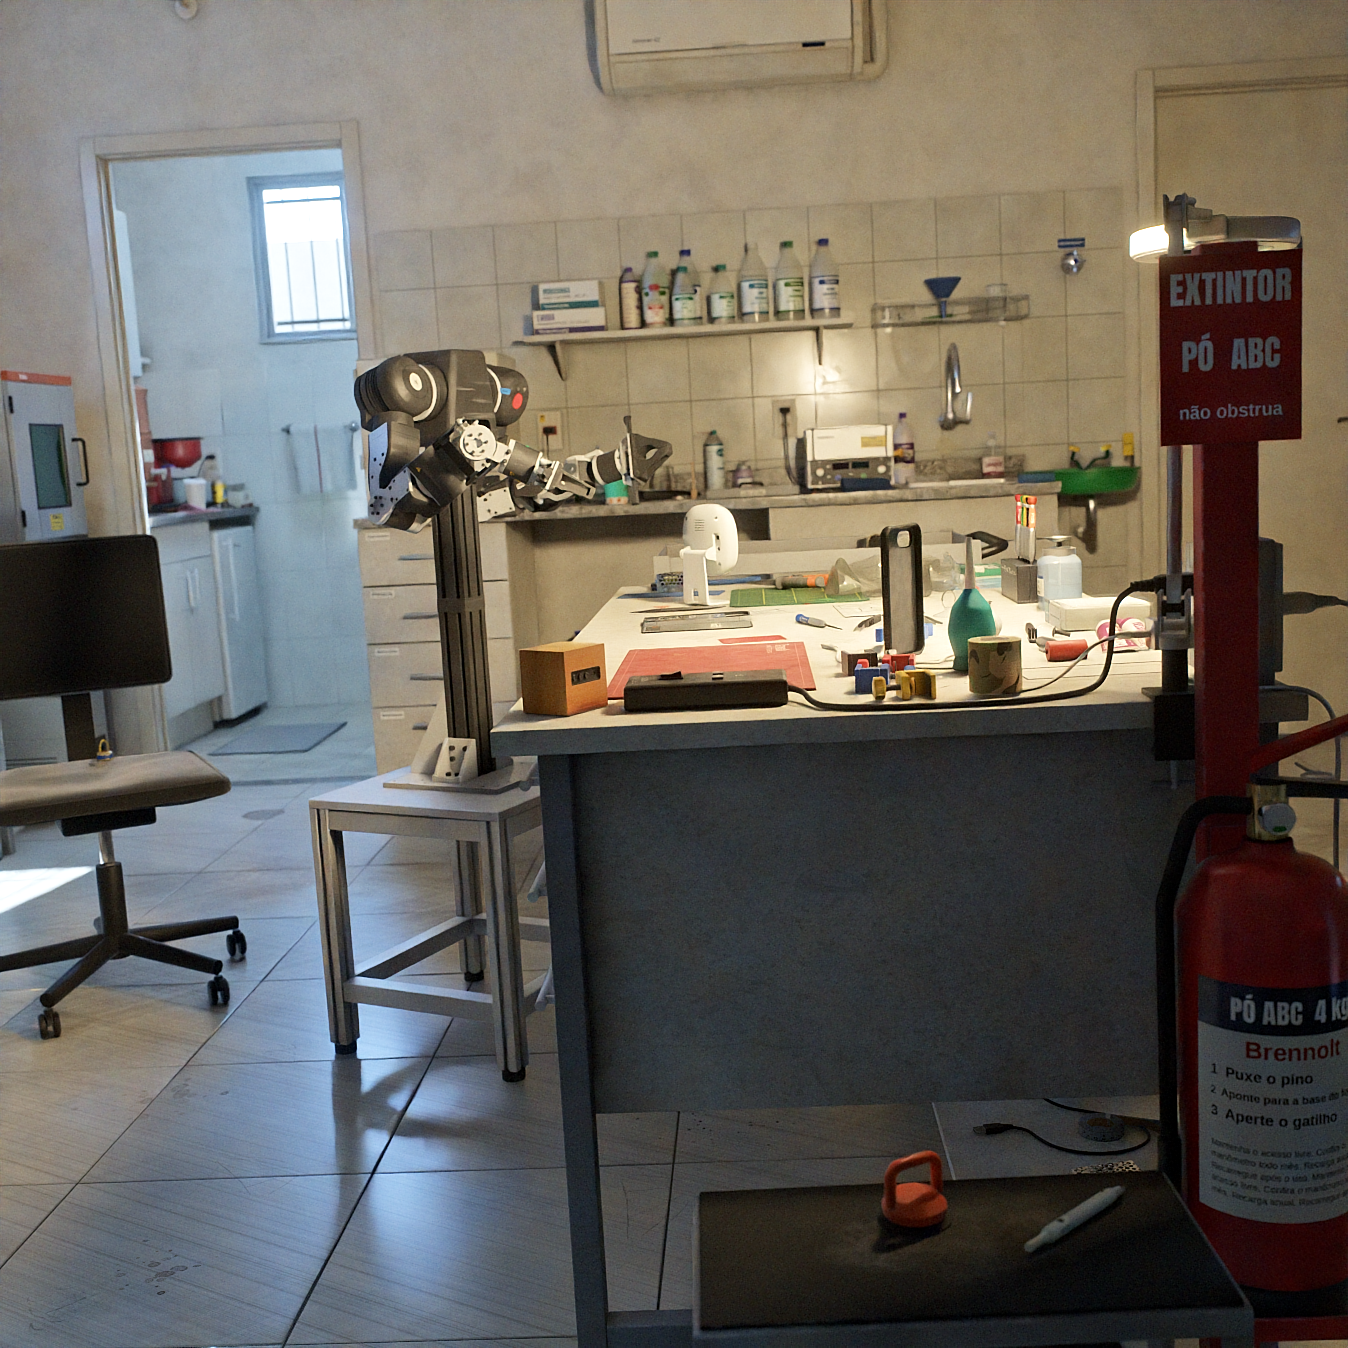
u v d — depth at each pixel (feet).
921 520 14.854
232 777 17.957
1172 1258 3.678
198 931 11.007
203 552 20.683
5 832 14.753
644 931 5.037
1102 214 16.116
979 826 4.943
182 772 10.216
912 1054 5.061
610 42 15.449
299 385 22.436
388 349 16.606
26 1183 7.824
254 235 22.257
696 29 15.399
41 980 11.003
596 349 16.519
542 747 4.788
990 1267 3.681
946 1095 5.076
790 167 16.204
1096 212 16.116
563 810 4.882
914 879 4.977
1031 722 4.717
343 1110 8.502
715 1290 3.646
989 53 15.964
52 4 16.262
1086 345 16.312
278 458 22.600
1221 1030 4.213
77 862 14.353
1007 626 6.671
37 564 10.841
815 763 4.935
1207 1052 4.260
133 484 16.983
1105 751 4.893
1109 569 16.638
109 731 17.181
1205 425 4.450
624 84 15.757
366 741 19.827
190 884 13.372
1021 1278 3.626
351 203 16.399
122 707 17.322
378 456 8.483
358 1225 7.211
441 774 9.274
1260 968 4.126
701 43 15.416
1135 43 15.894
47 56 16.341
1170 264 4.390
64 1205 7.571
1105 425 16.423
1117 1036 5.025
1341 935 4.125
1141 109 15.949
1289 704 4.678
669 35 15.417
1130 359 16.347
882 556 5.743
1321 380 16.507
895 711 4.754
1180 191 16.288
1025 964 5.002
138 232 22.219
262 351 22.392
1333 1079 4.167
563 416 16.634
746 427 16.574
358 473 22.586
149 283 22.316
